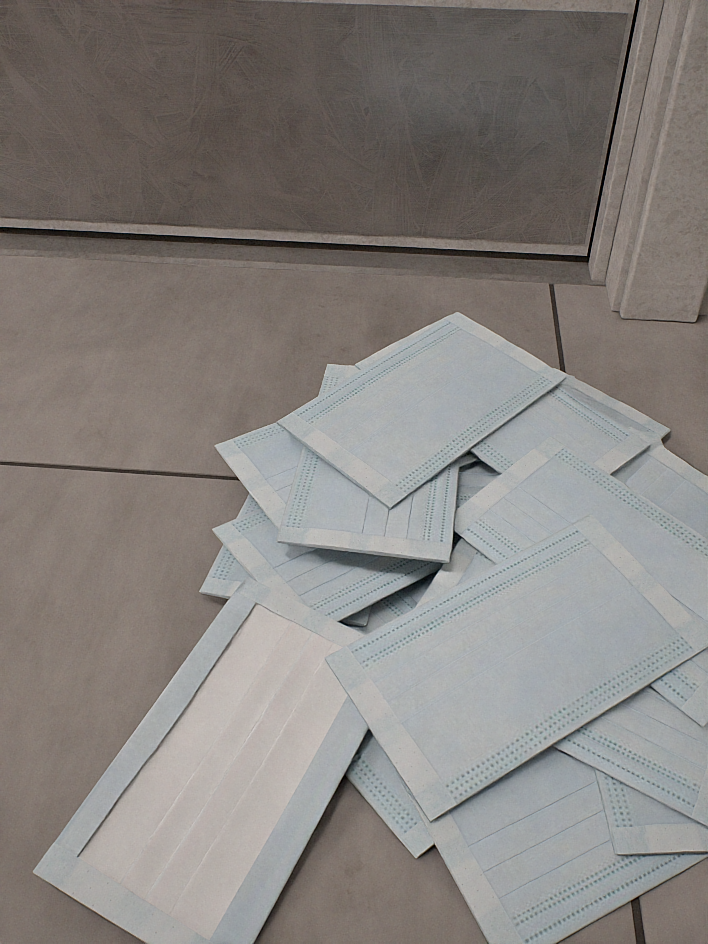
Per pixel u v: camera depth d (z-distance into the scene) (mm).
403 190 800
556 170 776
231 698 457
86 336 737
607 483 546
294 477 550
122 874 399
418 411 582
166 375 698
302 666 469
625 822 421
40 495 597
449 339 639
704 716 448
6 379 693
